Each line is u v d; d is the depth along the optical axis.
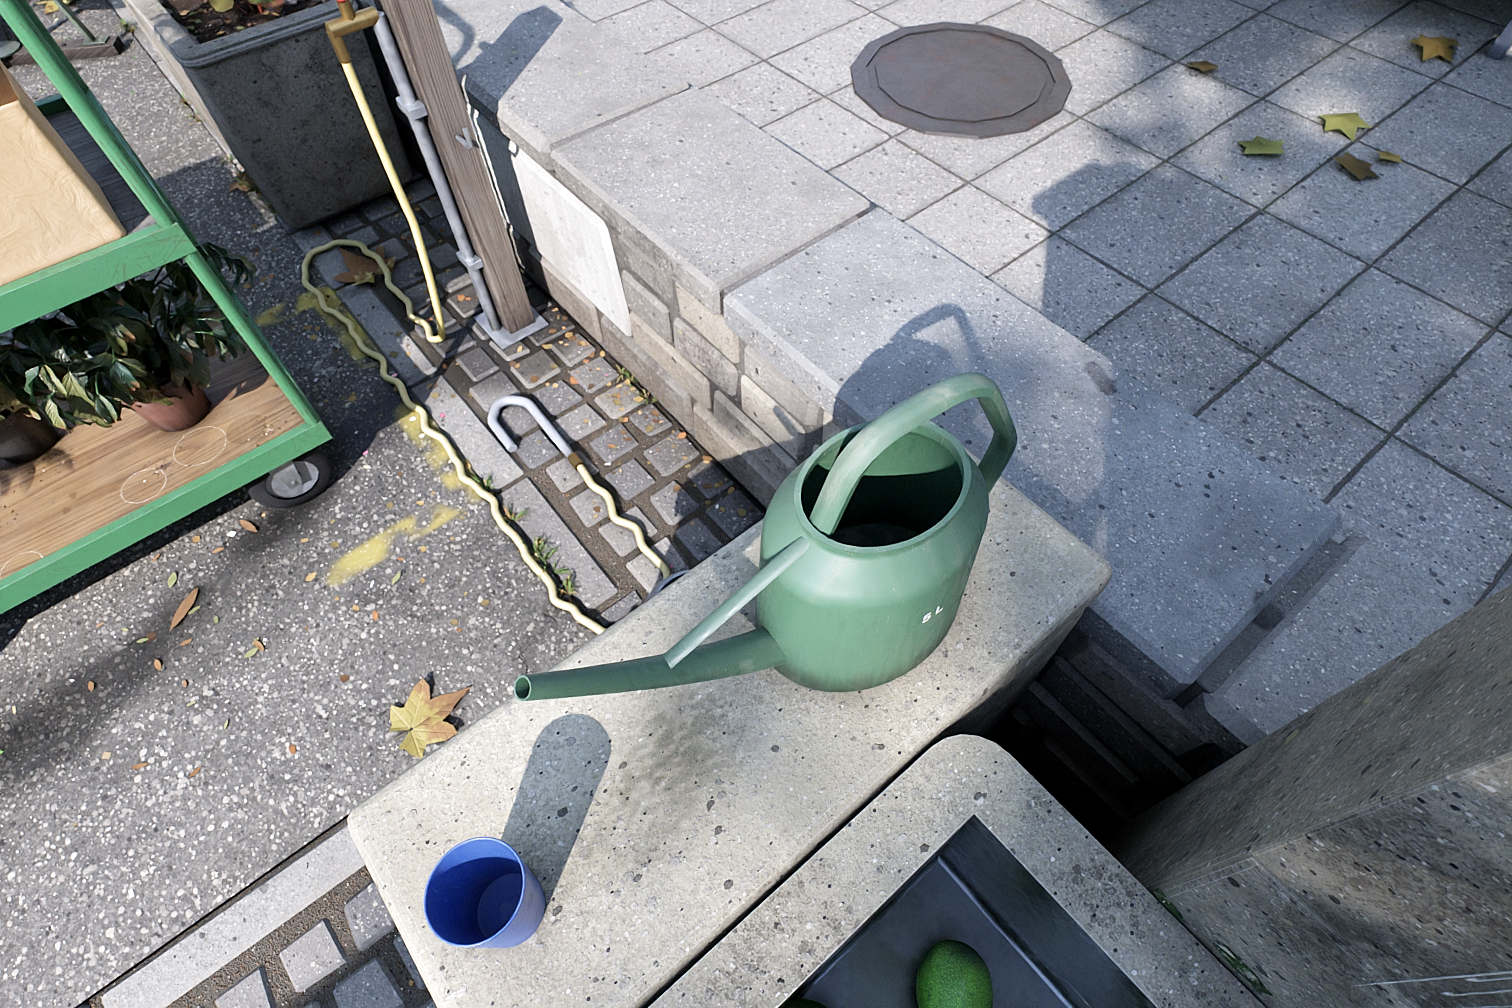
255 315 1.989
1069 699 1.118
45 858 1.279
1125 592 0.953
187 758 1.365
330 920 1.227
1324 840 0.465
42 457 1.488
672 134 1.520
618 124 1.543
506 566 1.567
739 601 0.626
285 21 1.803
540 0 1.844
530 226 1.840
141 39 2.806
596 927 0.655
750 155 1.476
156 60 2.729
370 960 1.195
